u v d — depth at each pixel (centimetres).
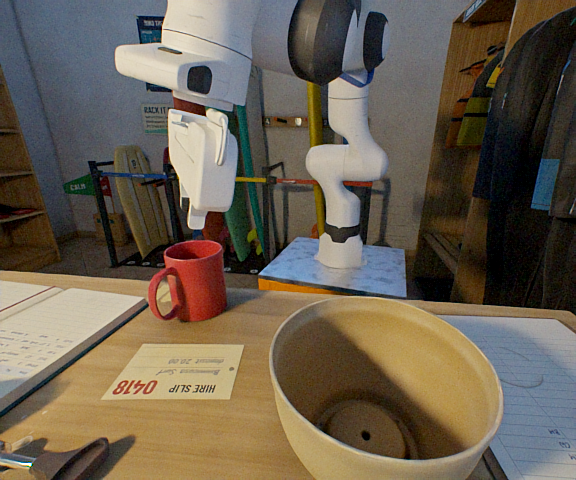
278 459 24.6
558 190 92.0
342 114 79.5
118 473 23.4
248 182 241.3
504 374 33.6
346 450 14.9
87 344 36.4
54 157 312.1
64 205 325.8
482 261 160.7
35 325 38.7
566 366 35.1
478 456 16.5
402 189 289.6
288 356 25.6
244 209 290.4
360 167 86.7
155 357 35.4
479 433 19.5
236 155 27.8
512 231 133.8
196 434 26.5
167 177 232.3
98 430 26.7
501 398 18.2
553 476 23.7
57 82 288.7
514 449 25.5
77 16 267.5
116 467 23.8
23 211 250.8
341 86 75.9
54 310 42.0
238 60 29.1
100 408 28.8
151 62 23.8
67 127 302.7
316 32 30.7
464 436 21.4
